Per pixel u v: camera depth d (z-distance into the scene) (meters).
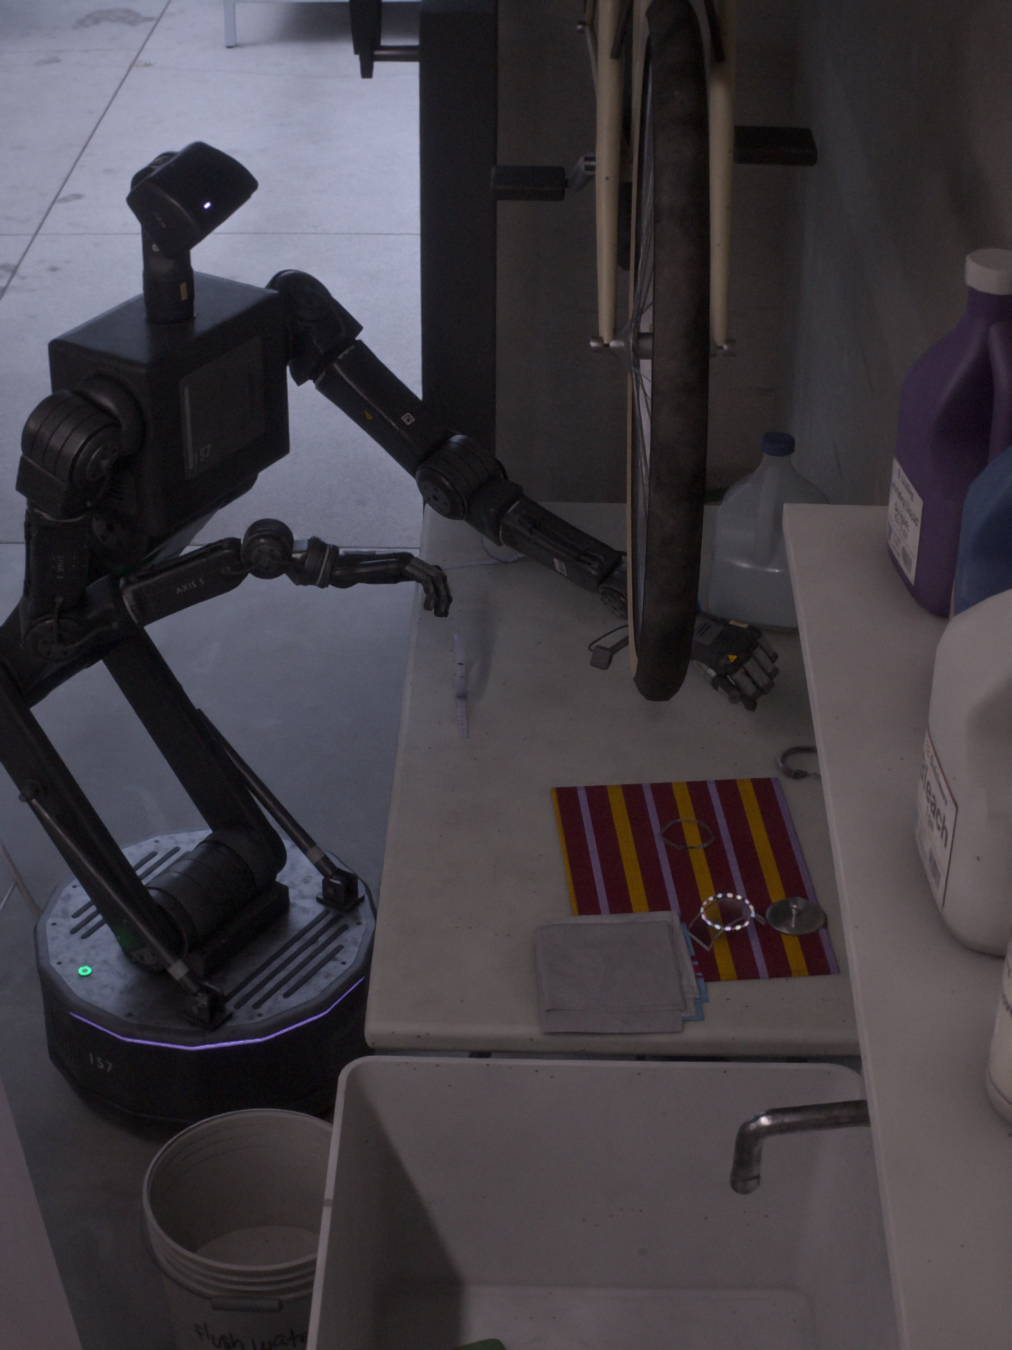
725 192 2.165
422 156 3.436
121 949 3.376
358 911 3.460
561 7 4.096
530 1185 2.330
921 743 1.513
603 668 2.877
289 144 7.046
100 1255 3.187
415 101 7.404
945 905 1.337
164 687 3.404
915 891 1.379
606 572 2.923
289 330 2.979
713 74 2.143
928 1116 1.214
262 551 2.934
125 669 3.431
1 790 4.140
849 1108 1.890
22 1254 1.928
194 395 2.846
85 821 3.235
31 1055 3.542
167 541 2.979
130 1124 3.349
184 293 2.842
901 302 2.854
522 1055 3.562
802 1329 2.355
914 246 2.747
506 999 2.546
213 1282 2.842
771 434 3.134
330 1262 2.056
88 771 4.194
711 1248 2.369
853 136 3.318
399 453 3.052
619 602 2.899
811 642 1.618
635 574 2.379
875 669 1.589
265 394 2.979
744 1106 2.272
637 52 2.441
